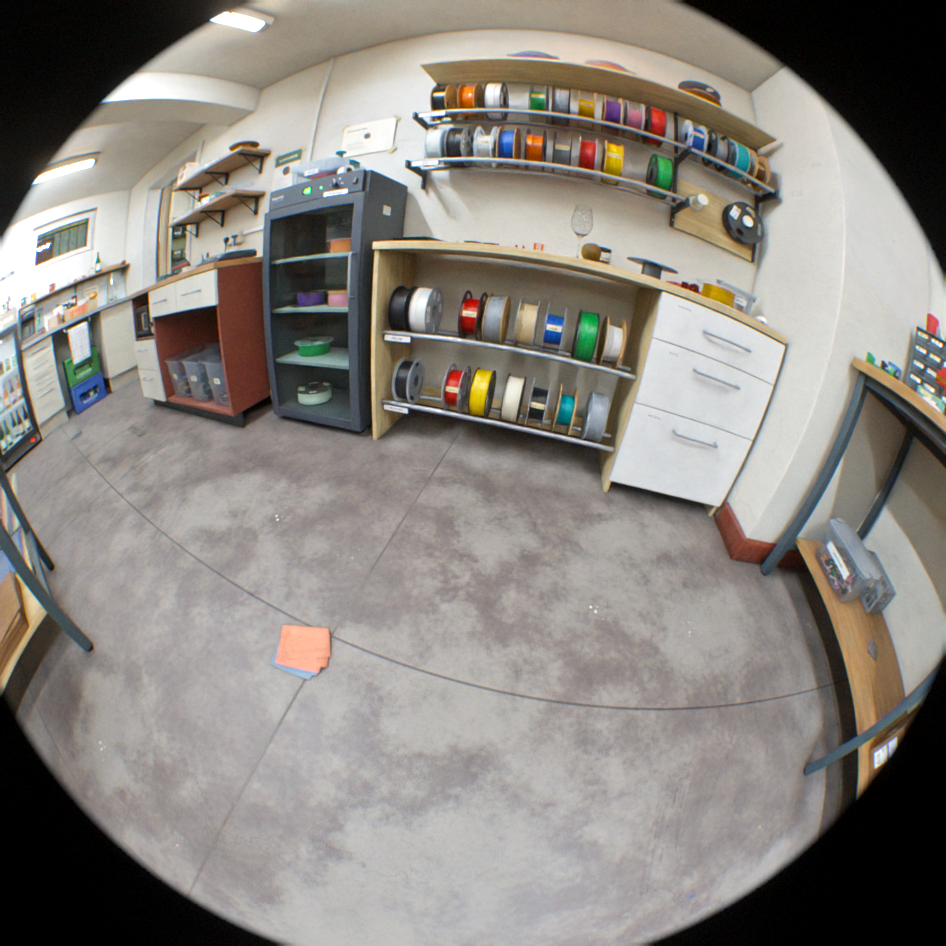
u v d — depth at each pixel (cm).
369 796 37.6
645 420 107.3
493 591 85.5
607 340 104.2
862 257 26.8
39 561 32.0
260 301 129.8
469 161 89.2
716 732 44.9
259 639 62.7
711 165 69.1
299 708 51.1
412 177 111.0
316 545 91.7
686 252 99.0
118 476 98.5
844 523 62.2
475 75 67.1
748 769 31.7
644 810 32.5
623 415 119.2
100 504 81.4
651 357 95.7
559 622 77.9
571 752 48.2
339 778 39.7
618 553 100.0
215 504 98.3
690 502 127.4
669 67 38.3
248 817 24.9
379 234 108.6
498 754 48.5
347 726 50.3
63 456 98.8
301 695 53.8
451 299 140.6
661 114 53.2
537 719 55.6
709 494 112.9
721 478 107.9
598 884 17.8
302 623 69.5
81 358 130.8
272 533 92.5
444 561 93.0
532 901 16.6
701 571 92.9
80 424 133.6
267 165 111.6
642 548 102.3
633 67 47.1
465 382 133.5
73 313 108.4
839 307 42.5
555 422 128.3
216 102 54.9
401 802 37.6
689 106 47.2
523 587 87.3
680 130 63.9
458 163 94.2
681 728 48.7
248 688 51.2
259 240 140.6
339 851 24.9
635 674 63.8
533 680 63.9
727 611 77.4
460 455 141.5
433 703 57.9
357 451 136.8
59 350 121.3
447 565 91.9
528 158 85.9
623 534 107.9
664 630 74.3
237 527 91.6
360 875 20.7
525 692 61.3
